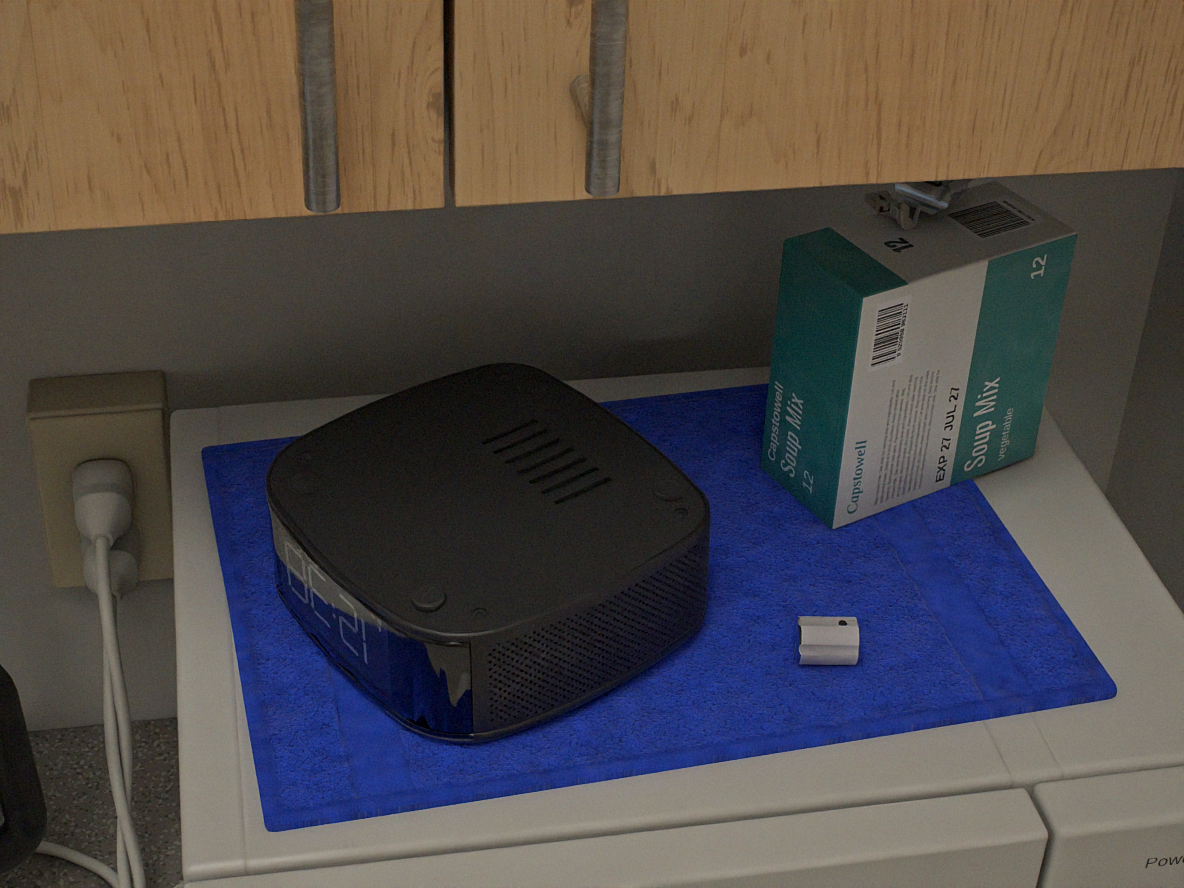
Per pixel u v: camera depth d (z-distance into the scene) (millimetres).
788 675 857
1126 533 958
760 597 900
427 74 665
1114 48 709
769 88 692
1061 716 847
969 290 905
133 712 1220
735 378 1058
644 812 792
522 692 801
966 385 940
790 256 908
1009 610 899
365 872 762
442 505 840
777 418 956
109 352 1071
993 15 692
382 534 824
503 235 1076
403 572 804
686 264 1109
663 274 1110
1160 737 839
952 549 935
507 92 674
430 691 793
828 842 785
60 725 1215
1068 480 992
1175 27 709
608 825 787
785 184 716
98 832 1134
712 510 953
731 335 1142
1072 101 718
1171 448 1171
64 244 1029
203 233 1041
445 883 759
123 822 1048
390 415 894
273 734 815
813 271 895
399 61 660
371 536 823
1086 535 955
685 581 836
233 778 798
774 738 824
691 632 858
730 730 827
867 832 790
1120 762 826
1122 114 726
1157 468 1192
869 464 932
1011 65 705
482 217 1067
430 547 818
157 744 1196
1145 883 823
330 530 826
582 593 795
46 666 1187
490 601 790
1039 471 998
